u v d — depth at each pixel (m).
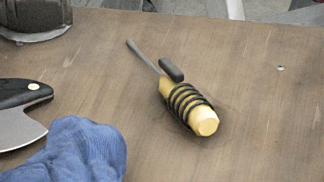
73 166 0.744
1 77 0.898
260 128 0.821
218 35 0.953
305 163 0.779
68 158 0.749
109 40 0.950
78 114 0.845
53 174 0.730
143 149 0.800
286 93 0.864
